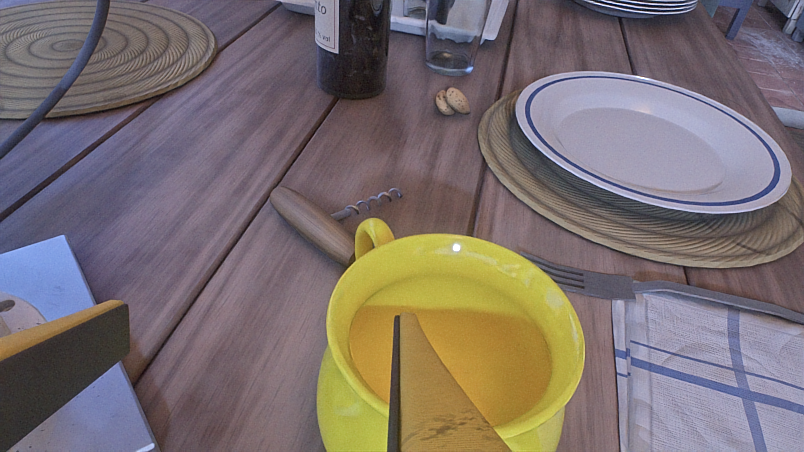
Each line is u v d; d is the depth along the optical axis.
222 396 0.278
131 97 0.491
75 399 0.256
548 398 0.189
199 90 0.525
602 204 0.429
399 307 0.276
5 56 0.530
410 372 0.079
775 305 0.353
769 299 0.371
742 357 0.324
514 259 0.238
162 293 0.327
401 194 0.416
